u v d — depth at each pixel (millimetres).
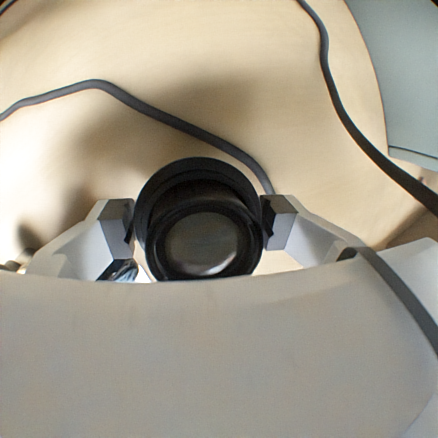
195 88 83
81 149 83
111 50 62
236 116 94
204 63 78
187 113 89
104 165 91
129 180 98
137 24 57
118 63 67
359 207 138
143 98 80
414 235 161
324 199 127
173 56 73
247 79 85
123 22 54
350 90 93
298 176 116
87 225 50
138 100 77
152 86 78
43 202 88
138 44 64
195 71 79
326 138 107
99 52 60
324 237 57
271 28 70
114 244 60
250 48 76
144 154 94
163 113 82
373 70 85
